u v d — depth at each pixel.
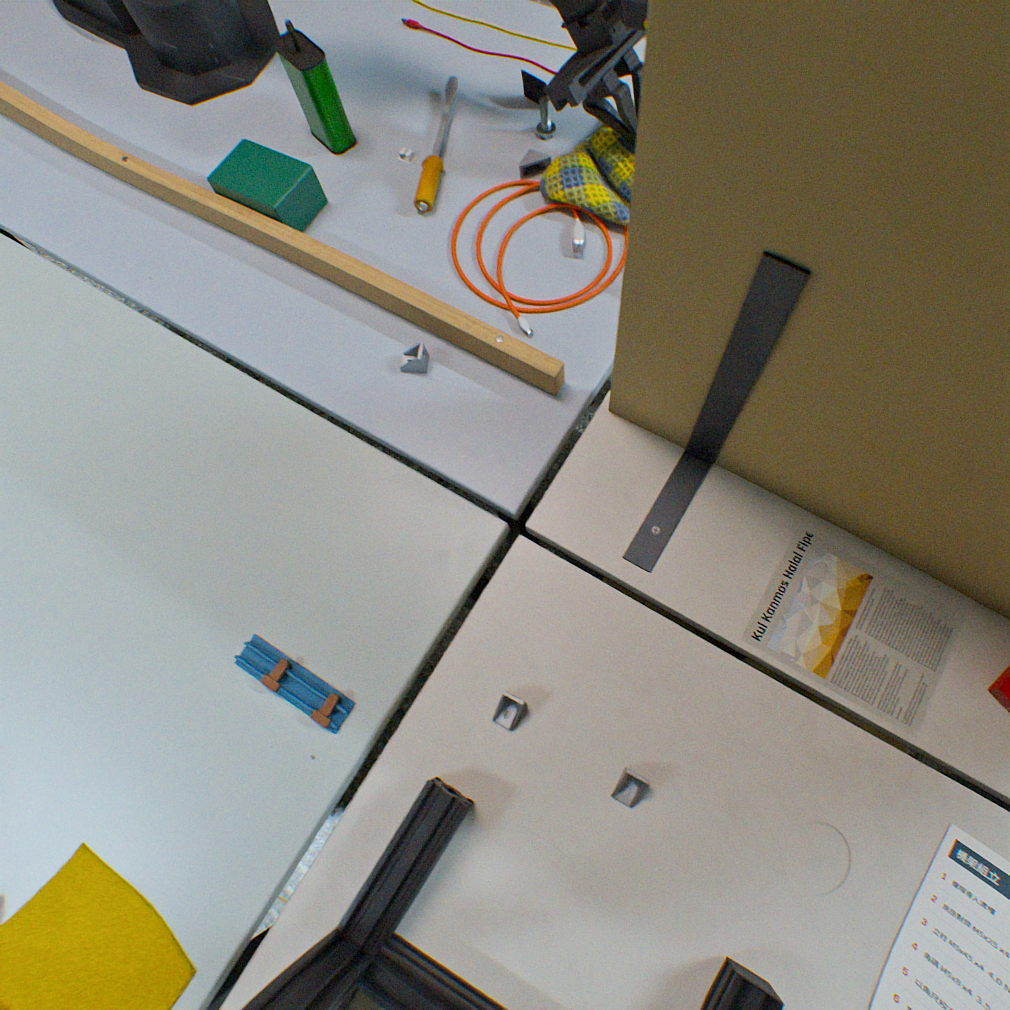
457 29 0.866
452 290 0.730
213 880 0.557
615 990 0.530
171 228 0.788
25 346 0.749
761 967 0.528
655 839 0.566
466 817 0.582
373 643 0.615
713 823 0.567
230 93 0.857
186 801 0.580
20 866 0.572
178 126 0.844
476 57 0.845
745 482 0.661
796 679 0.601
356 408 0.692
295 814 0.572
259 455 0.682
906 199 0.307
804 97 0.292
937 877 0.538
